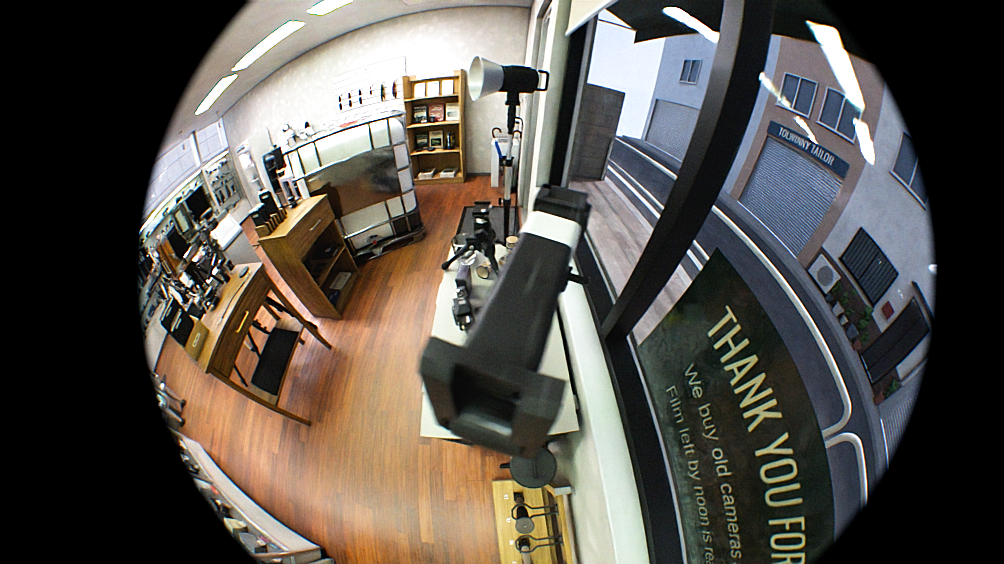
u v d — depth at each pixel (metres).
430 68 1.902
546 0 0.786
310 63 1.116
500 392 0.142
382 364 1.126
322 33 0.753
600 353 0.561
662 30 1.024
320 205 0.977
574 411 0.485
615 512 0.280
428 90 2.096
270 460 0.394
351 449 0.720
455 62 1.919
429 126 2.496
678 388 0.321
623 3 0.953
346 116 1.986
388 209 1.575
